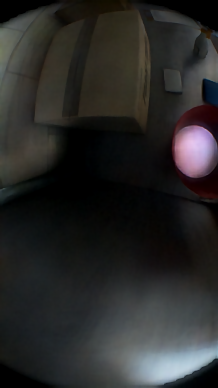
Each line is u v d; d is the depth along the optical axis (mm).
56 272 125
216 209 293
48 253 150
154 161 399
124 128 307
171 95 279
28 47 115
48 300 88
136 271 136
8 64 116
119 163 458
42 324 60
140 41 95
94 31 97
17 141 281
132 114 176
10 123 236
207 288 90
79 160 529
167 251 168
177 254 160
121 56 127
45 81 208
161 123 339
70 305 88
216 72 129
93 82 175
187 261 144
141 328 64
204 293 84
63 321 69
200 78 189
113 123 255
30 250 148
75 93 197
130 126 264
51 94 219
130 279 125
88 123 279
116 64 141
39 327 55
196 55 125
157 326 63
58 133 428
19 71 163
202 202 362
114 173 482
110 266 143
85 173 539
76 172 493
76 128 405
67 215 246
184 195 389
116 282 121
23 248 147
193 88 227
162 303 89
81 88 188
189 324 53
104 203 313
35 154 361
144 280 122
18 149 294
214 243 172
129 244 184
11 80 163
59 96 214
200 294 85
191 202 370
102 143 457
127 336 57
